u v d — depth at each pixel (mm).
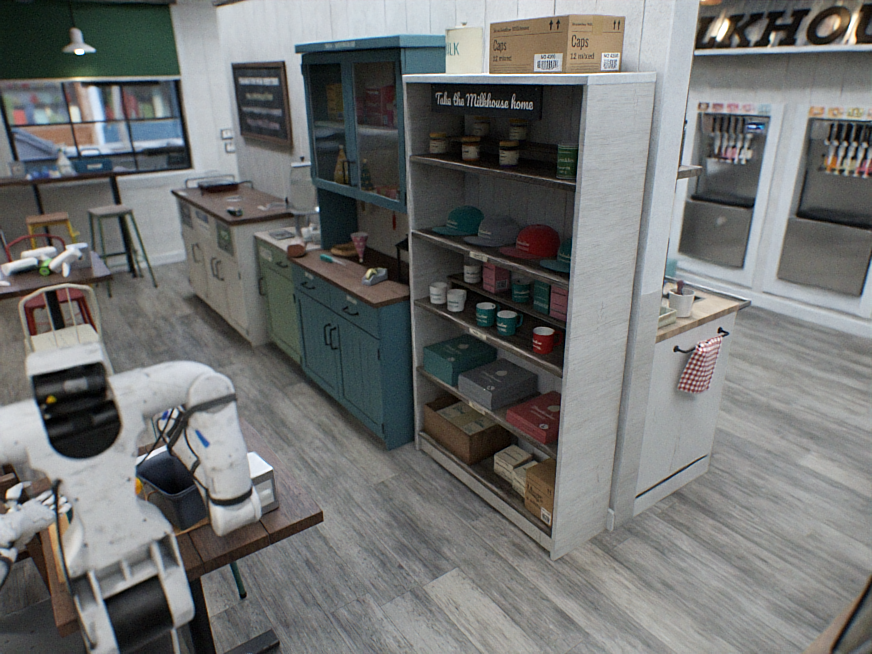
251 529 1676
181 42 6117
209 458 1265
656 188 2163
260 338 4606
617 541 2663
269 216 4347
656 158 2116
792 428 3458
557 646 2187
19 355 4532
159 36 5972
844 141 4411
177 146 8375
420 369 3102
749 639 2200
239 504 1307
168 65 6089
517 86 2099
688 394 2756
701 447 2992
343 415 3670
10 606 2392
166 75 6105
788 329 4734
